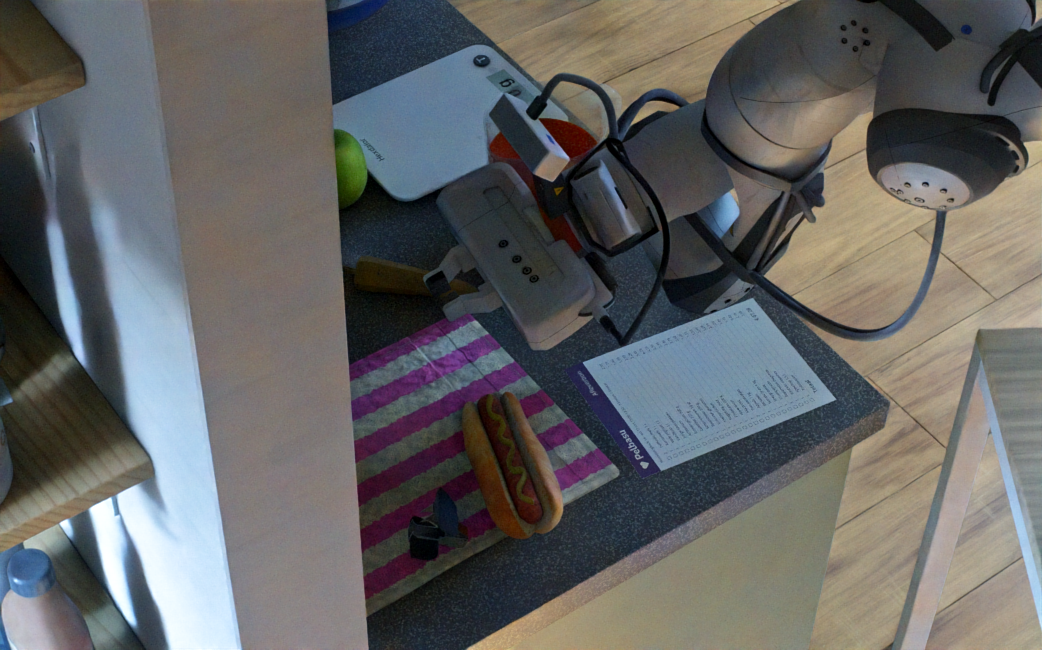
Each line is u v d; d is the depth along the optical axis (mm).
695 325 1937
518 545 1750
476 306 1733
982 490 2973
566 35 3702
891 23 1528
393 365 1888
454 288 1943
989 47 1480
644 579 1794
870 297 3249
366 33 2239
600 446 1830
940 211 1587
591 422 1850
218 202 1050
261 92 1020
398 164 2062
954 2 1497
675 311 1950
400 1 2281
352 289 1961
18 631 1430
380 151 2075
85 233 1199
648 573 1791
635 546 1752
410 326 1929
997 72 1473
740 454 1827
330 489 1271
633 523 1769
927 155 1462
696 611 1901
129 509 1417
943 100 1467
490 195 1791
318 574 1323
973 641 2783
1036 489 1778
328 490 1271
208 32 972
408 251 2000
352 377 1875
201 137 1014
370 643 1675
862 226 3364
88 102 1080
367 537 1747
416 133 2096
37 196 1263
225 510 1218
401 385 1870
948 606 2827
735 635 1990
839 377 1895
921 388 3113
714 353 1912
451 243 2009
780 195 1658
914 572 2192
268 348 1149
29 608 1411
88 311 1274
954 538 2112
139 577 1489
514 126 1673
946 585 2850
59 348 1356
